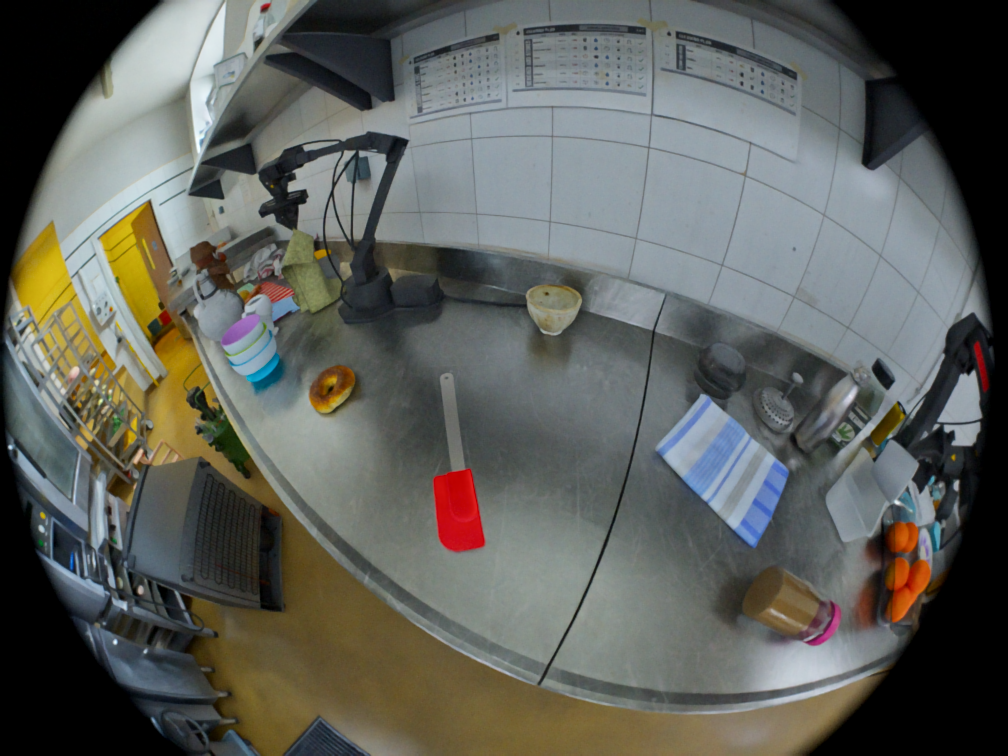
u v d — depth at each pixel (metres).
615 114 0.369
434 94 0.470
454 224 0.719
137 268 1.983
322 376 0.478
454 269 0.772
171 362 2.123
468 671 0.640
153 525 0.373
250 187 1.083
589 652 0.192
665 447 0.358
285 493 0.326
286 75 0.378
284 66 0.265
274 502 1.114
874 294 0.214
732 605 0.187
